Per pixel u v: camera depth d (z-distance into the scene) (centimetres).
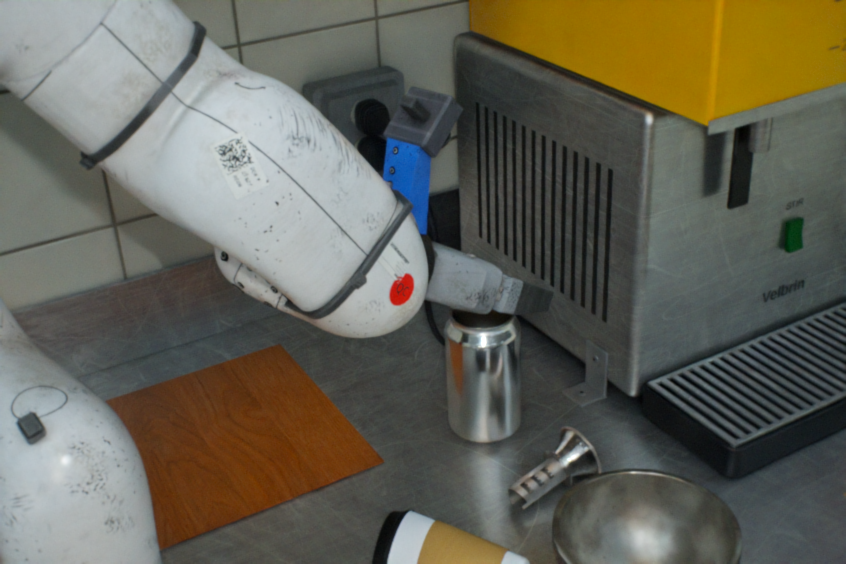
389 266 53.5
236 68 49.7
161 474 93.1
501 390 91.6
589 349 100.0
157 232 106.4
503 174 105.3
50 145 97.6
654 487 80.0
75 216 101.5
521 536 84.5
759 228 95.9
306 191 48.1
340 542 84.9
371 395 102.5
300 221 48.5
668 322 94.8
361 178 50.8
